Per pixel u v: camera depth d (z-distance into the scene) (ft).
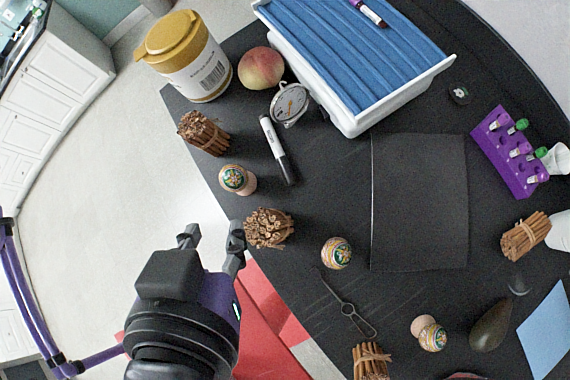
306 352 3.864
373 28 1.087
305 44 1.136
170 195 4.765
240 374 1.341
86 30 4.913
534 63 0.989
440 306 1.159
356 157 1.380
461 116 1.335
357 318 1.217
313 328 1.237
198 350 0.328
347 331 1.209
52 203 5.386
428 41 1.037
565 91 0.870
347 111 1.057
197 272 0.444
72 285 4.784
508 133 1.154
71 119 5.316
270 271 1.328
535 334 0.966
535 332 0.970
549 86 0.972
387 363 1.135
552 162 1.047
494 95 1.325
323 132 1.431
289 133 1.458
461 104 1.323
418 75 1.030
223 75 1.467
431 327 0.981
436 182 1.261
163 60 1.076
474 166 1.272
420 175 1.281
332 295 1.260
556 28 0.696
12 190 4.839
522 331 1.001
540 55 0.911
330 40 1.123
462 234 1.187
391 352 1.147
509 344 1.013
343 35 1.119
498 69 1.265
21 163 4.659
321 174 1.389
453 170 1.258
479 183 1.251
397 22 1.099
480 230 1.202
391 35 1.087
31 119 4.149
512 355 0.987
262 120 1.439
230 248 0.649
